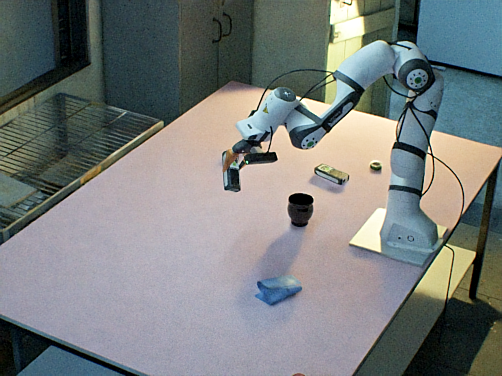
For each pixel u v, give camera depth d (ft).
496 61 21.430
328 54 14.618
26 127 13.400
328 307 10.153
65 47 15.061
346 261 10.895
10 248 10.886
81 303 10.065
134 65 15.013
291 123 10.141
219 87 15.944
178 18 14.246
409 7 23.797
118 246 11.005
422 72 9.867
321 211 11.799
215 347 9.535
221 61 15.770
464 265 13.935
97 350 9.424
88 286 10.327
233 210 11.755
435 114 10.376
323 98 14.994
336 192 12.200
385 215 11.174
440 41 21.850
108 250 10.929
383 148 13.256
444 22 21.607
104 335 9.628
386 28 15.274
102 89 15.528
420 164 10.494
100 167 12.594
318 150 13.145
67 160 14.263
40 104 14.054
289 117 10.185
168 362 9.313
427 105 10.281
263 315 10.003
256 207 11.832
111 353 9.394
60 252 10.858
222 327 9.811
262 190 12.185
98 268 10.620
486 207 13.715
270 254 10.970
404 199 10.877
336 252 11.045
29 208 13.087
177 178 12.376
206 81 15.501
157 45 14.637
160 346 9.517
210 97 14.477
